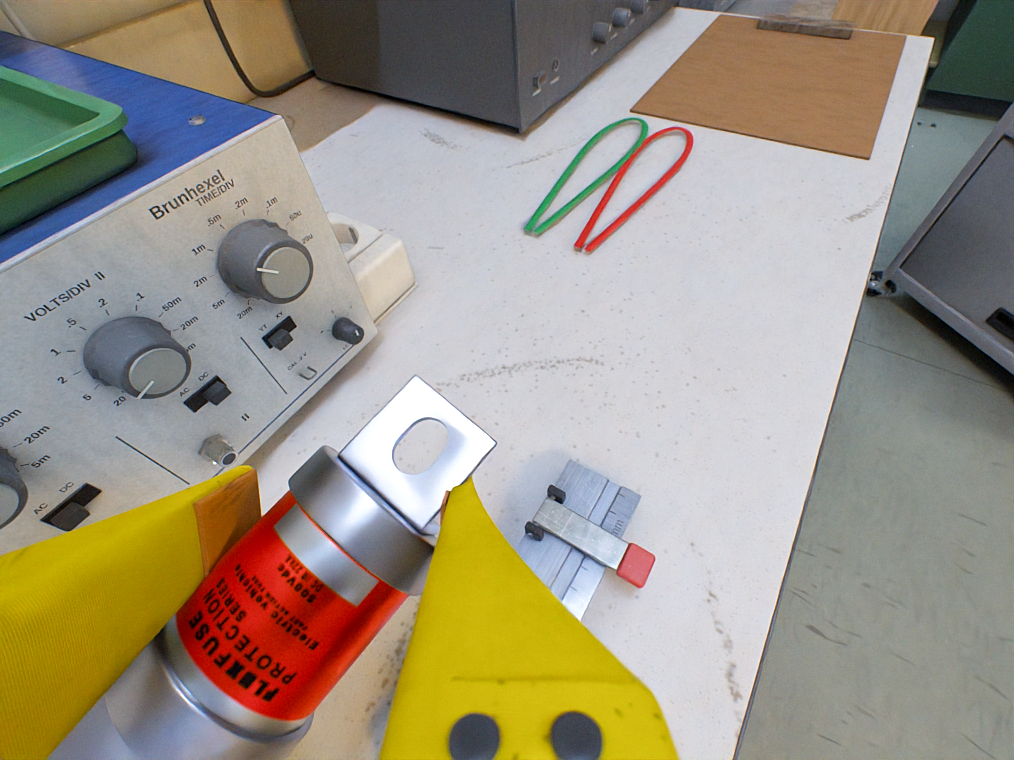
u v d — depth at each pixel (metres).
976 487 1.030
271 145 0.192
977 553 0.949
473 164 0.446
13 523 0.168
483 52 0.422
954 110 2.020
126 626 0.072
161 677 0.078
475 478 0.251
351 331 0.260
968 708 0.801
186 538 0.086
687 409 0.269
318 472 0.093
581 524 0.213
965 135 1.895
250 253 0.188
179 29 0.478
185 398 0.205
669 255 0.351
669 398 0.274
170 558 0.082
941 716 0.797
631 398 0.276
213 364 0.210
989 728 0.784
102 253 0.158
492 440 0.101
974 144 1.851
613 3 0.505
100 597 0.068
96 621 0.067
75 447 0.176
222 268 0.193
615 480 0.246
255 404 0.239
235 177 0.185
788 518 0.229
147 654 0.081
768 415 0.264
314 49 0.532
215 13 0.471
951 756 0.766
